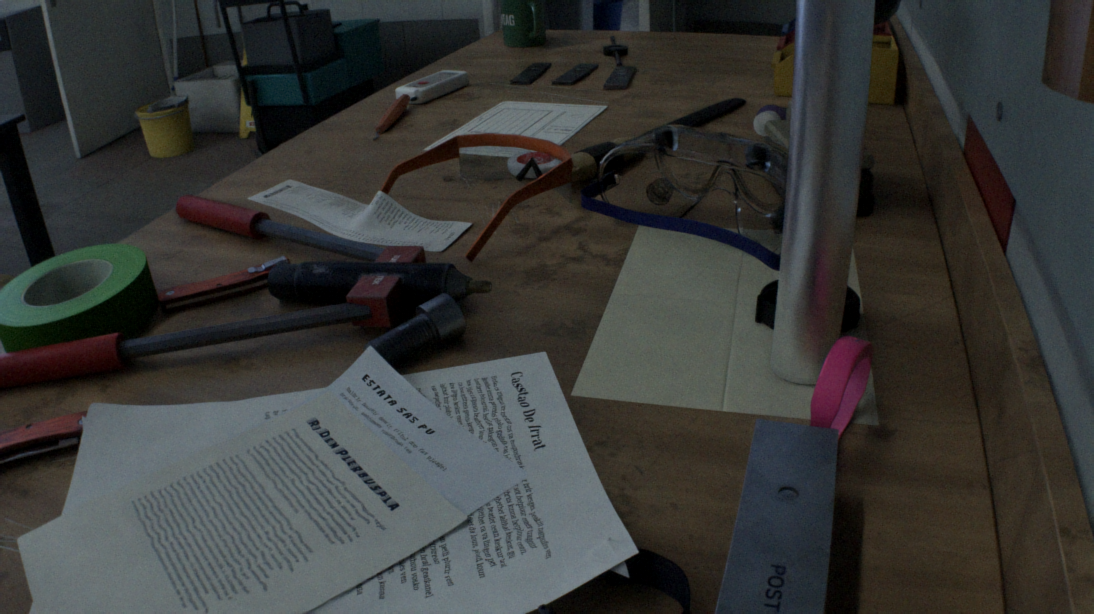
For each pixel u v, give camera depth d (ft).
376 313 1.745
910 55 3.171
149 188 11.806
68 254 2.004
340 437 1.442
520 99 3.458
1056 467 0.953
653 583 1.093
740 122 2.998
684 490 1.276
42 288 1.897
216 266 2.150
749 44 4.315
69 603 1.077
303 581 1.129
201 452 1.410
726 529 1.191
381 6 13.686
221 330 1.694
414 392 1.543
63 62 13.052
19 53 15.890
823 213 1.322
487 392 1.550
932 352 1.563
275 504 1.283
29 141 15.931
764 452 1.147
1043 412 1.058
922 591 1.036
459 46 13.600
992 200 1.675
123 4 14.387
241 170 2.891
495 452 1.387
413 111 3.410
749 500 1.062
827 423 1.243
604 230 2.182
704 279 1.900
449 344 1.716
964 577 1.046
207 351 1.749
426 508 1.267
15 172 5.946
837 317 1.437
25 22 15.860
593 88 3.556
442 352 1.690
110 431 1.444
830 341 1.457
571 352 1.660
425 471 1.351
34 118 16.705
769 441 1.168
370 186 2.613
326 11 11.351
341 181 2.680
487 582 1.119
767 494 1.069
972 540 1.106
